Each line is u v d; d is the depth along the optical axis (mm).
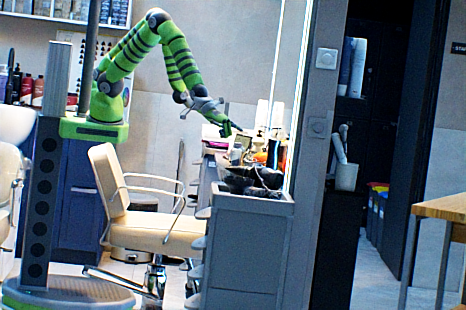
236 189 5073
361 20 10847
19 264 7525
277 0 8215
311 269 5309
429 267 8397
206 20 8210
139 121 8241
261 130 6236
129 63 5389
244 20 8219
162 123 8248
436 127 8327
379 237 9712
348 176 5318
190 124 8255
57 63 5594
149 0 8185
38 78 8073
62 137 5479
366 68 10885
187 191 8293
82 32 8134
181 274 7845
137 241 6146
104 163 6143
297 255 5303
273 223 4931
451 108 8320
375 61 10883
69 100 8023
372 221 10201
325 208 5310
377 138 10942
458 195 5056
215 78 8245
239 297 4952
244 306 4956
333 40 5230
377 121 10929
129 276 7578
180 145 8160
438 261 8396
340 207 5312
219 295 4948
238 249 4935
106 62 5898
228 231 4928
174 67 5819
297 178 5275
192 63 5169
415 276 8399
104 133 5499
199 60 8231
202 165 7004
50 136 5606
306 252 5303
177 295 7204
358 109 10912
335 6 5218
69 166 7629
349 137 10932
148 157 8264
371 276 8623
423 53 8623
